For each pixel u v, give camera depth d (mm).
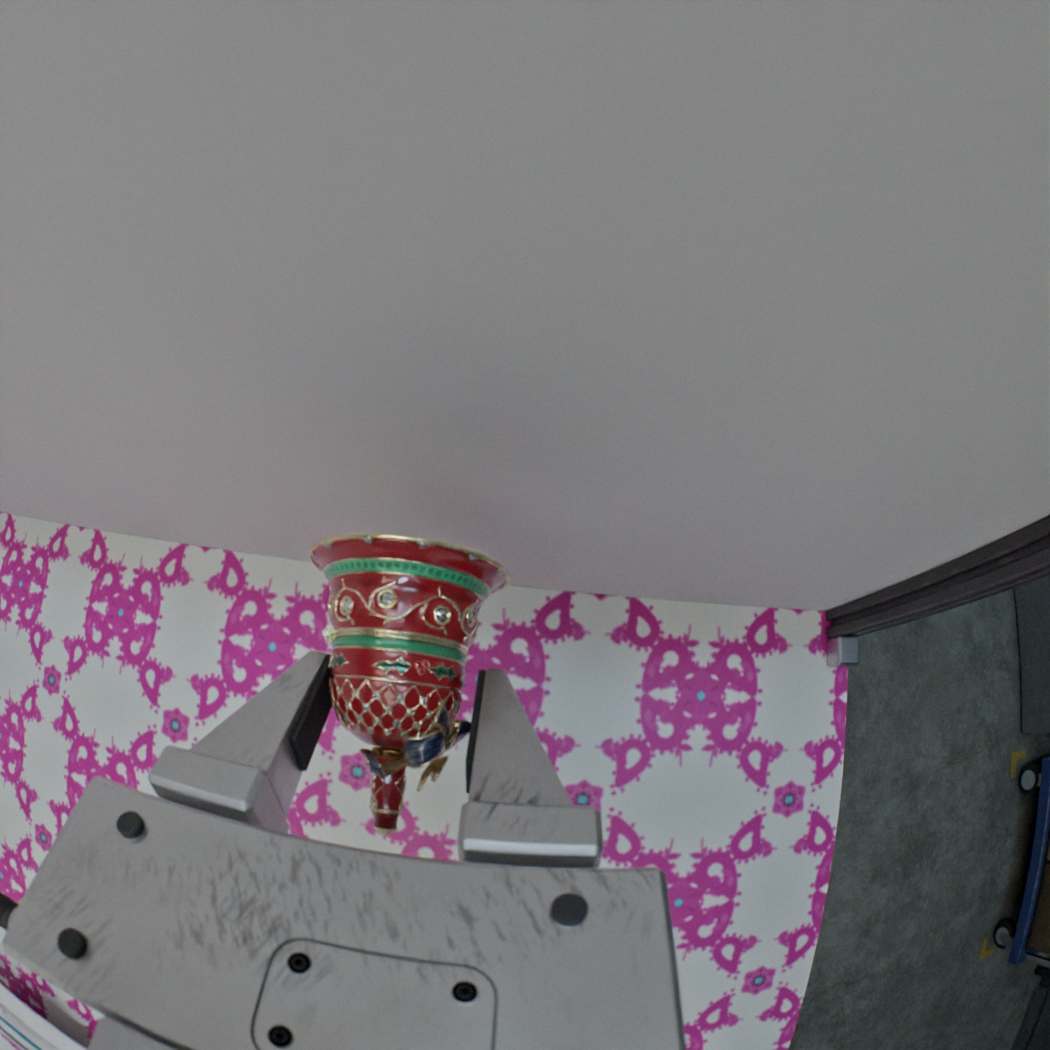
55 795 290
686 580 301
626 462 168
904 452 136
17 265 83
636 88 57
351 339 119
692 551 248
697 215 77
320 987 58
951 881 1000
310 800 308
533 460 174
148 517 299
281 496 232
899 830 1066
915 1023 840
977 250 66
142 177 69
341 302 107
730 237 80
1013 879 973
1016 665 1196
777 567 260
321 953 64
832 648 335
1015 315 76
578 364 122
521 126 65
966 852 1025
